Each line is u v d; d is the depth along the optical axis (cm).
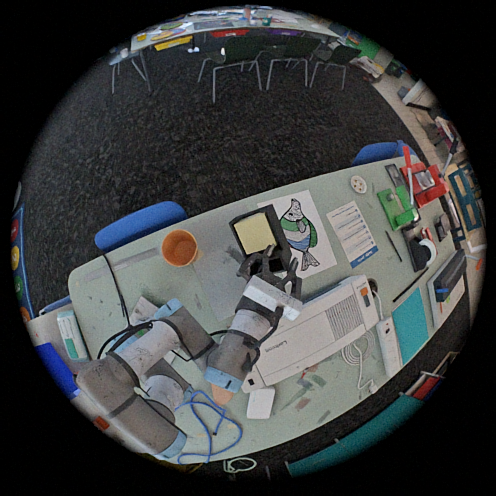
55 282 114.8
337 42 229.3
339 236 71.3
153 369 39.1
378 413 117.9
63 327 50.9
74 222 126.1
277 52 135.8
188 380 57.0
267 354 51.6
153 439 16.4
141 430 16.5
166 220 67.4
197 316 61.7
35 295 108.2
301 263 68.1
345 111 174.5
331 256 69.6
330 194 74.2
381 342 64.1
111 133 143.6
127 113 149.2
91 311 57.1
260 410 54.8
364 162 84.2
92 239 125.9
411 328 67.6
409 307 69.2
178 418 52.9
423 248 65.4
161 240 64.9
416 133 190.8
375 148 77.1
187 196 139.1
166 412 23.5
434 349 136.0
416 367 130.8
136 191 136.1
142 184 137.5
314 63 192.1
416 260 70.7
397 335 66.4
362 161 82.6
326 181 75.1
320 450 105.8
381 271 70.8
